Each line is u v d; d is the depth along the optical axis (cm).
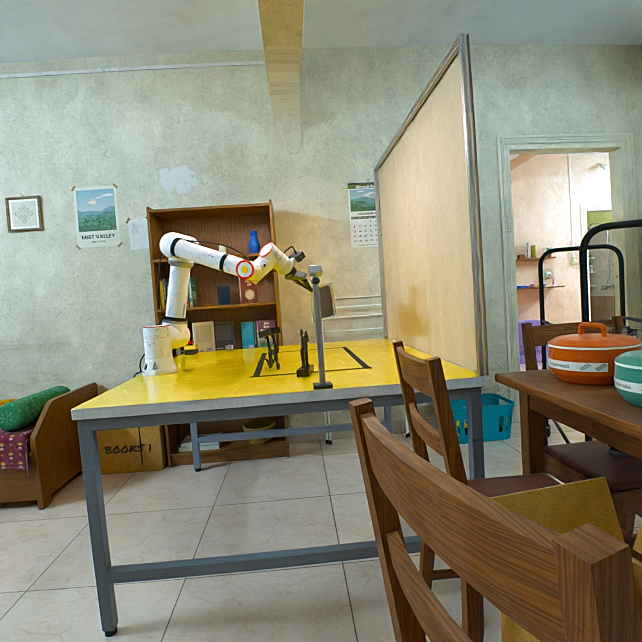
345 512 211.3
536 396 119.1
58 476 249.5
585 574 21.7
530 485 122.3
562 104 323.3
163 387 159.5
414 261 212.3
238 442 303.3
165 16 262.3
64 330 306.6
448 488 33.5
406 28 292.1
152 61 302.0
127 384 171.0
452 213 161.5
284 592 154.9
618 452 136.1
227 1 253.4
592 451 143.1
